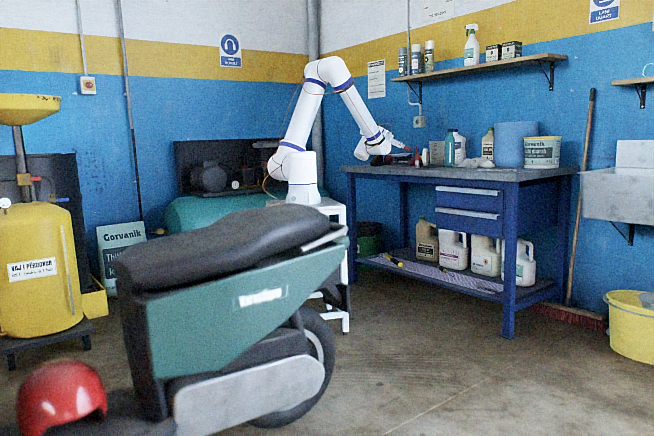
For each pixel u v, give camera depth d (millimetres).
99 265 3376
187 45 3818
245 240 1449
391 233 4030
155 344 1307
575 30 2630
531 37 2836
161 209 3844
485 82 3123
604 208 2208
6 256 2290
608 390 1989
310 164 2559
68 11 3301
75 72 3369
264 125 4315
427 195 3652
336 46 4300
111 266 3366
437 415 1853
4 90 3136
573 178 2742
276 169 2698
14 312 2338
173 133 3832
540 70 2817
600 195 2212
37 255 2325
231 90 4086
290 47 4383
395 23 3692
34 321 2357
